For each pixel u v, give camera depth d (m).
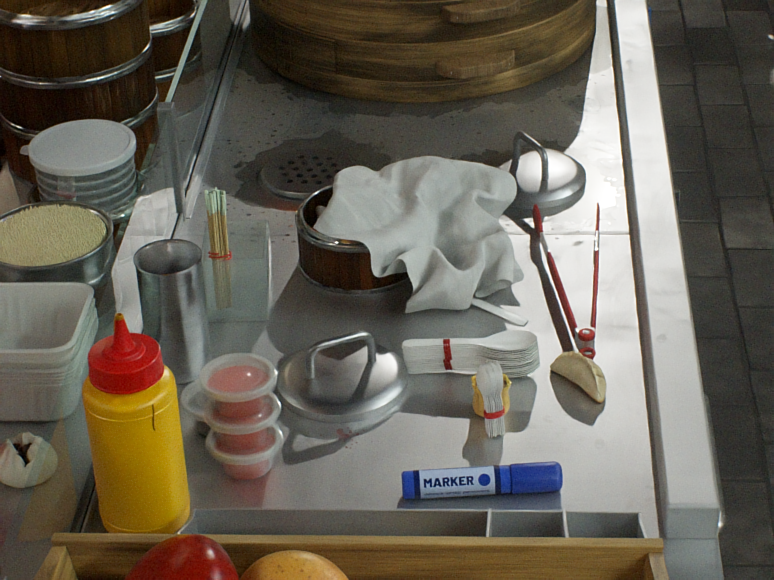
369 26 2.184
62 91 2.006
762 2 4.535
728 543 2.822
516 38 2.214
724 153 3.880
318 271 1.869
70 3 2.128
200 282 1.706
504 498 1.580
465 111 2.204
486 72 2.188
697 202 3.712
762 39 4.354
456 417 1.682
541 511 1.510
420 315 1.829
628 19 2.327
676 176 3.806
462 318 1.821
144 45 2.050
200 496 1.598
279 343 1.796
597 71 2.282
